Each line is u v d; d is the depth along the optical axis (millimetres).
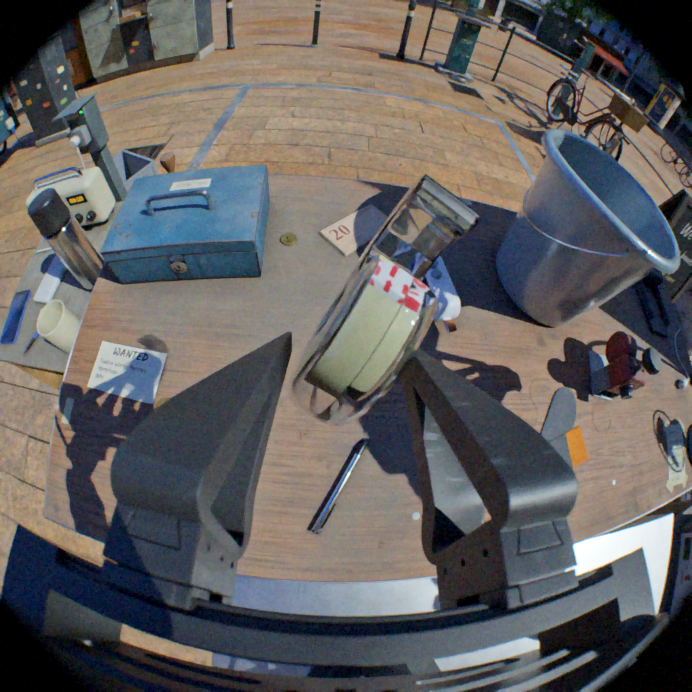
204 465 51
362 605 347
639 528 404
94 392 381
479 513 85
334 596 350
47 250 607
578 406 458
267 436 99
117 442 360
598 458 423
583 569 374
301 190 579
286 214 547
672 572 423
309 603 342
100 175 559
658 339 562
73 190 516
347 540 352
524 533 51
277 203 558
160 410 62
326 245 526
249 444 91
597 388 459
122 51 2128
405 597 356
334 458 392
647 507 386
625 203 387
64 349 488
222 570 59
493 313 510
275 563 330
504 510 52
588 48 1884
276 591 345
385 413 423
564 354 497
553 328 516
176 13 1879
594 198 270
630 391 395
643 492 399
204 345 433
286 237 522
